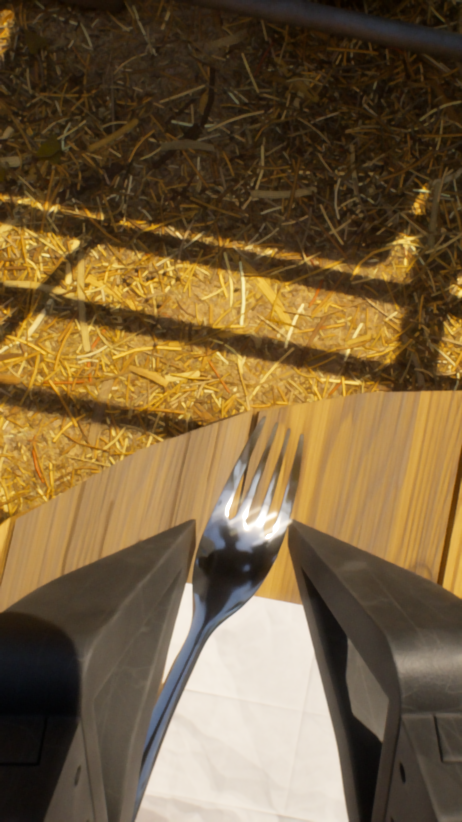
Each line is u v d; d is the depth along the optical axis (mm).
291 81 903
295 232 888
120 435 864
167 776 240
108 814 78
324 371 876
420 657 62
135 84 898
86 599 76
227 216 888
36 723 59
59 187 885
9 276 875
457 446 251
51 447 861
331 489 249
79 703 60
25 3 903
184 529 124
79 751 60
